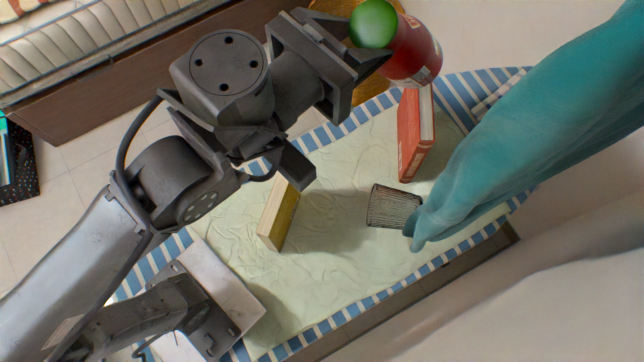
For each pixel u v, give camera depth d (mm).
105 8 1403
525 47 1130
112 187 373
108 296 354
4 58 1371
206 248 846
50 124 1720
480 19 1235
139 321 573
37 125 1689
